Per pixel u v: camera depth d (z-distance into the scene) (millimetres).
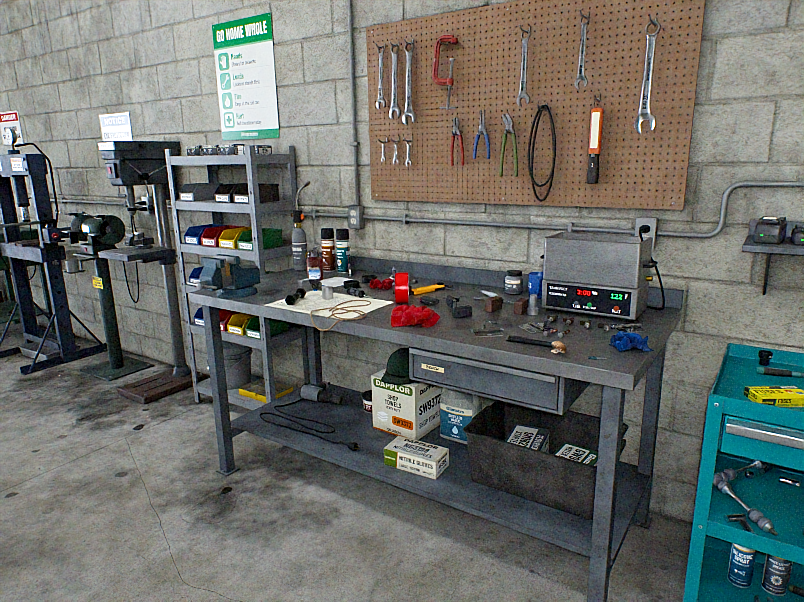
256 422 2686
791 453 1315
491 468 2091
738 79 1842
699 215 1990
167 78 3422
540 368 1605
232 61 3083
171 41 3329
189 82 3320
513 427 2281
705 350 2076
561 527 1892
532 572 2005
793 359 1665
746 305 1971
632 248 1843
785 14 1739
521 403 1698
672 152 1974
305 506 2409
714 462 1414
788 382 1547
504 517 1950
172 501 2461
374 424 2599
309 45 2776
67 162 4278
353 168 2793
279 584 1971
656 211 2066
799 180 1810
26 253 4059
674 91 1950
